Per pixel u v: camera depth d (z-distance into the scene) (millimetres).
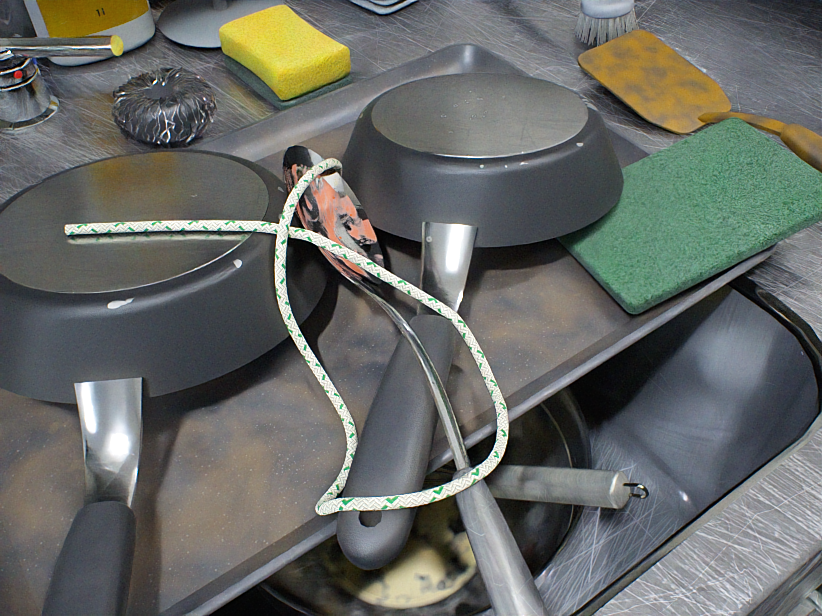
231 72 645
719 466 547
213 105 572
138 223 408
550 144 446
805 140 518
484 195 434
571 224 449
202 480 386
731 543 359
